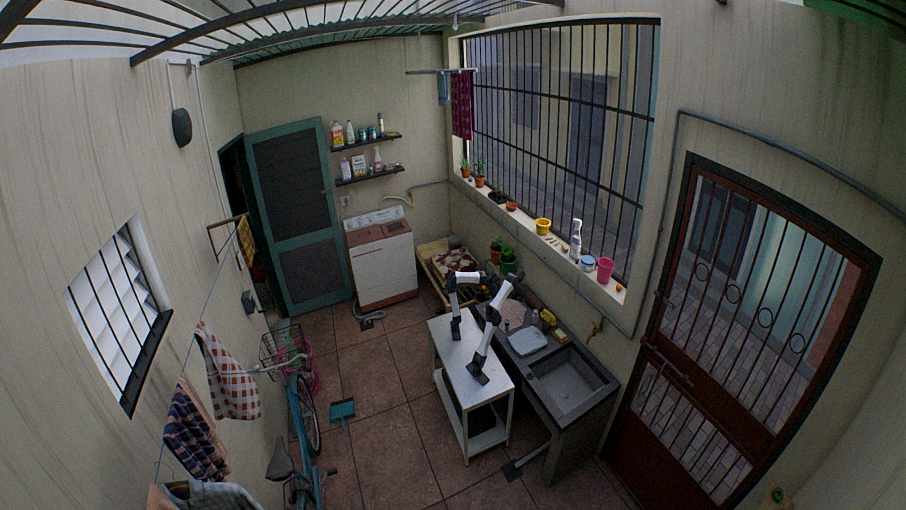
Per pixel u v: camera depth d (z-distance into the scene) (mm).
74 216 493
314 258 3606
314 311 3827
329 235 3584
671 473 1454
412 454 2316
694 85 1041
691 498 1291
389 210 3843
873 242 393
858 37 297
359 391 2836
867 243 419
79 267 504
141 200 934
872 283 401
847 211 495
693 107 1076
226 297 1822
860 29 278
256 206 3107
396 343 3354
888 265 329
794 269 750
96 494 341
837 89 445
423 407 2688
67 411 336
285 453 1386
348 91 3192
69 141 456
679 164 1217
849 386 476
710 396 1198
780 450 772
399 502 1989
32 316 271
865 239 427
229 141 2326
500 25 2293
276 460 1337
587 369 2067
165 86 1164
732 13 765
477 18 2445
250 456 1526
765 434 865
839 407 509
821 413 593
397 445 2383
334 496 1994
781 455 763
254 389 1148
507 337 2284
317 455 2121
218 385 949
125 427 578
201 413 751
